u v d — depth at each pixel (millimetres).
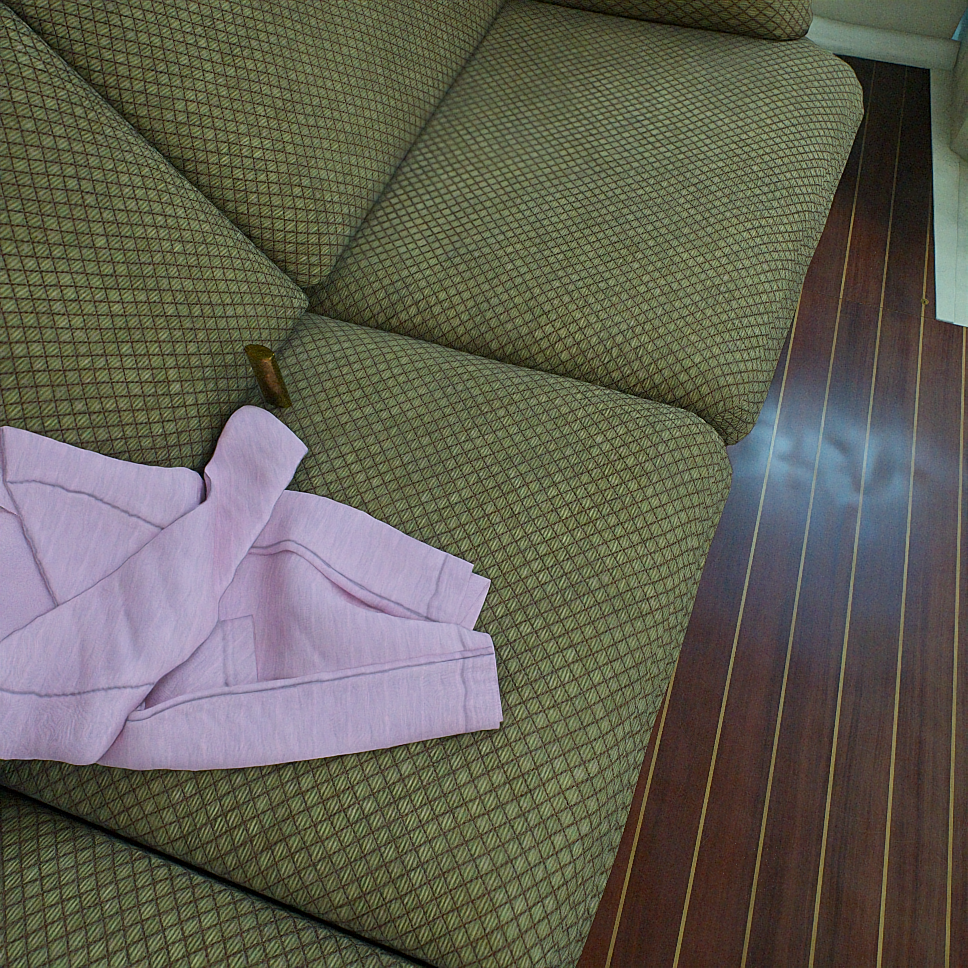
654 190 754
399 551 535
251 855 454
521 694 491
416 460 588
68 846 460
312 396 621
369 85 738
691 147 790
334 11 722
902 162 1435
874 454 1086
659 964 764
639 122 816
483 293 684
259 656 499
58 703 454
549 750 476
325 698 476
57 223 519
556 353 663
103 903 437
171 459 555
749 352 666
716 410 644
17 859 450
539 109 827
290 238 666
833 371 1168
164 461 551
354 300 698
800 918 784
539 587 530
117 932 426
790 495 1052
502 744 475
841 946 770
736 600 971
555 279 689
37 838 462
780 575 988
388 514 562
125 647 468
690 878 805
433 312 685
